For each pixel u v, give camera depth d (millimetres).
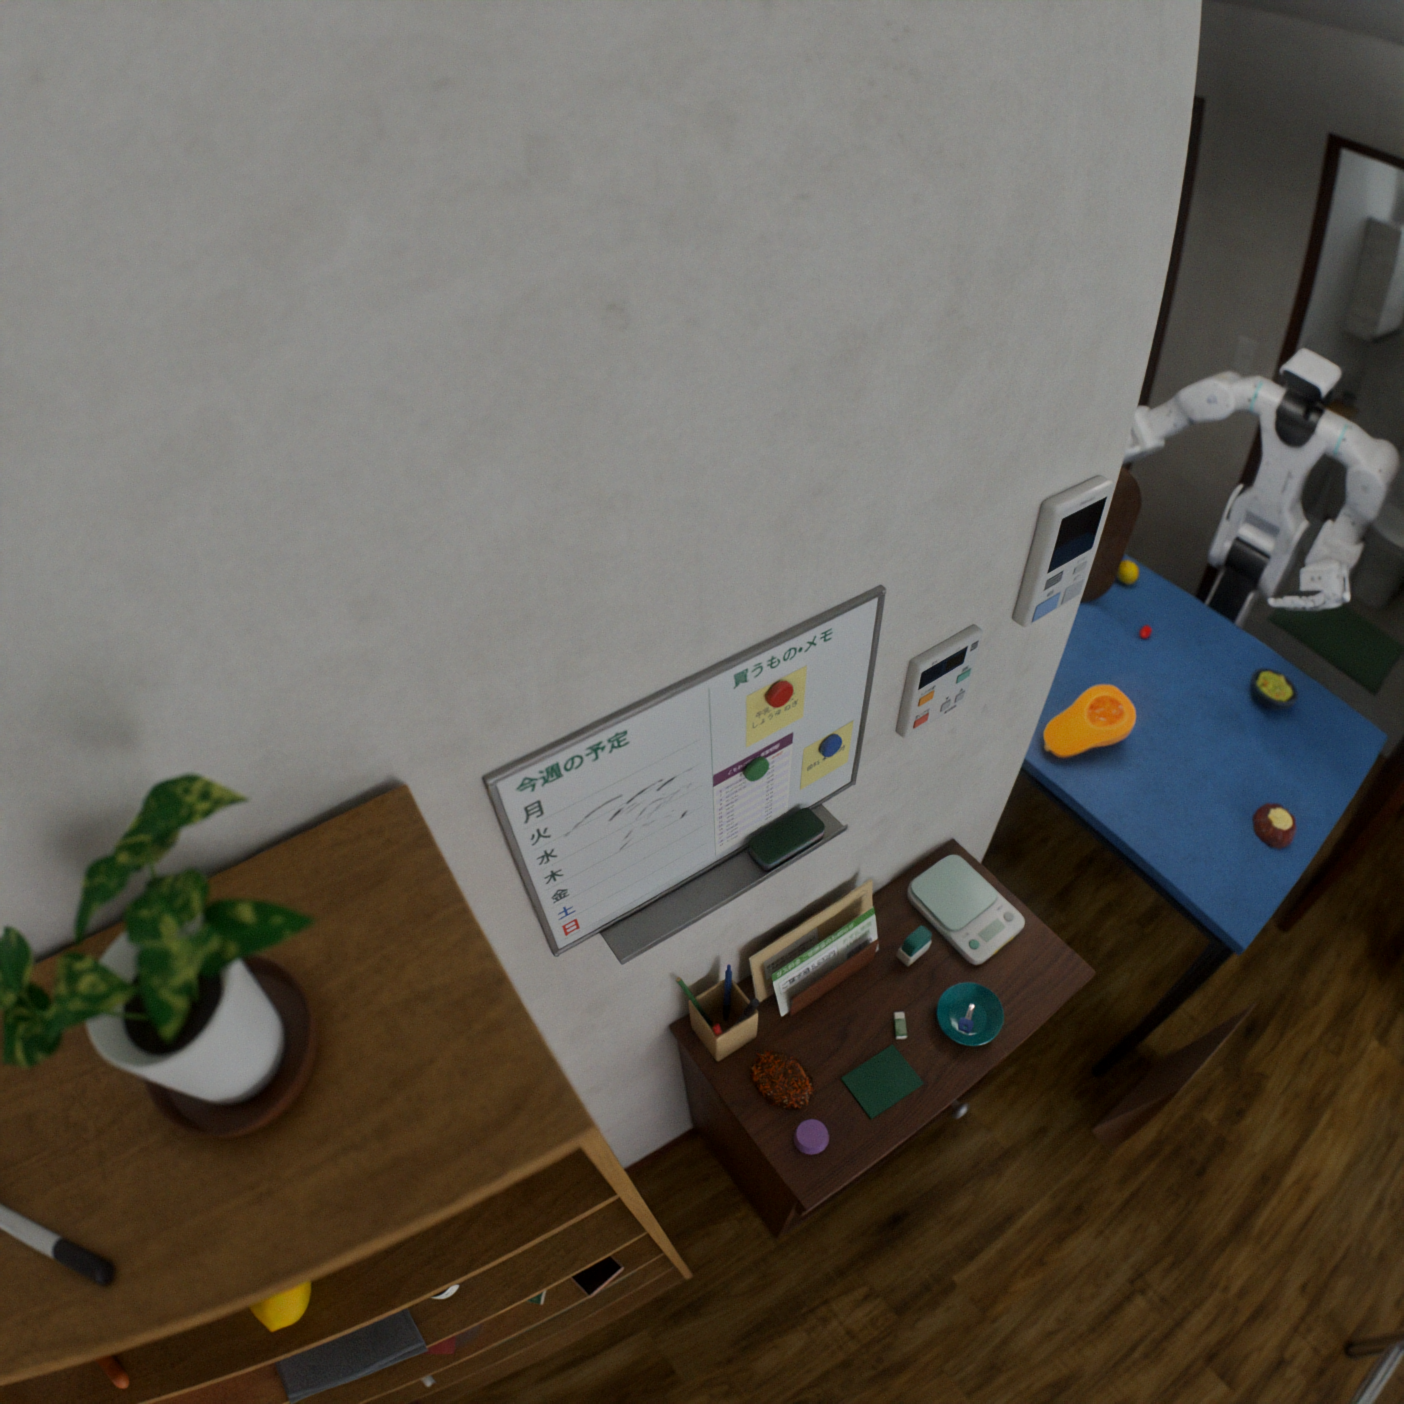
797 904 1150
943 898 1260
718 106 395
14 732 377
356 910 493
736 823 889
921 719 969
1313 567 1355
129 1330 282
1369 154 1422
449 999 445
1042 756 1505
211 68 250
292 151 298
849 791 1016
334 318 364
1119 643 1733
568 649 600
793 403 575
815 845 920
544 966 860
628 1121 1380
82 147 238
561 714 638
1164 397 2554
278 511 410
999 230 573
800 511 651
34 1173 343
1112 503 1630
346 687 506
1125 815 1381
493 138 347
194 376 339
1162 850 1315
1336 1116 1454
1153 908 2005
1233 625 1758
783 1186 1054
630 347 473
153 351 319
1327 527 1556
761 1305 1394
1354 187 1761
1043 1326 1271
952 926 1221
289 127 290
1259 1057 1630
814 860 1086
